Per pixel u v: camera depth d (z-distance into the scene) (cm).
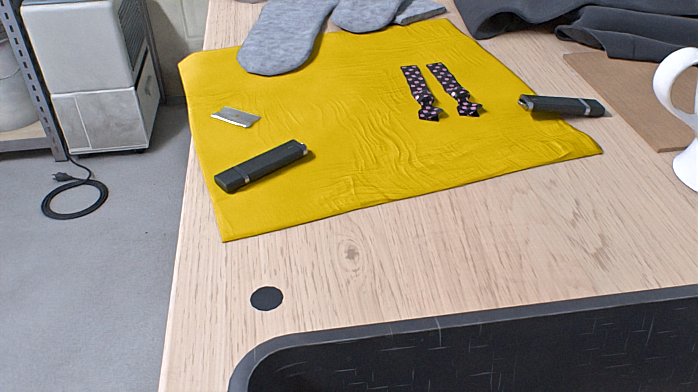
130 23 189.5
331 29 64.1
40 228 174.5
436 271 35.1
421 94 50.3
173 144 209.4
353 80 54.4
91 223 176.0
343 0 67.2
